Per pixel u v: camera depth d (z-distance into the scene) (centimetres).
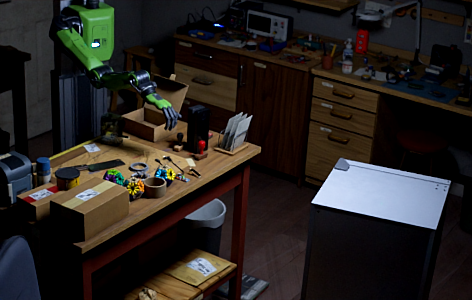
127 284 352.0
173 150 344.8
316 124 487.1
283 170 511.8
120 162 330.3
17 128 465.0
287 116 497.3
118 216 286.3
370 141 469.4
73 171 302.3
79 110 404.5
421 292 306.4
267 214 478.2
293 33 541.0
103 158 333.6
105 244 286.8
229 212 477.9
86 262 278.5
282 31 518.0
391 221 300.1
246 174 355.5
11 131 539.7
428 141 464.2
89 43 372.7
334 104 475.6
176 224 373.3
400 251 303.3
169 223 317.6
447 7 479.4
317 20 533.8
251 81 504.5
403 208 308.7
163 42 615.1
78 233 273.6
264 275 418.1
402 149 516.5
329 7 493.7
